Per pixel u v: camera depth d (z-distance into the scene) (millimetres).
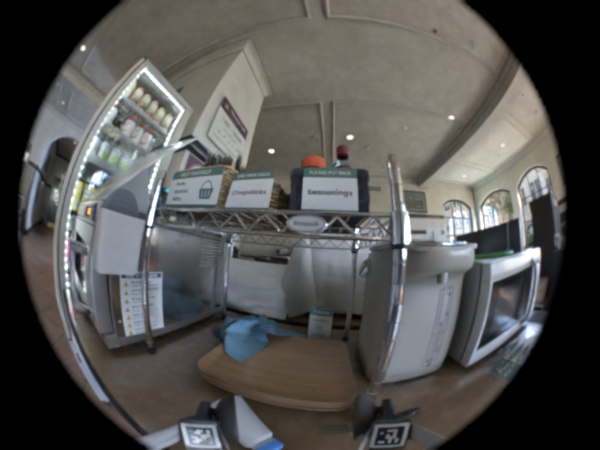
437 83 1190
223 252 611
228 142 1320
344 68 1494
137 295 239
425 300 226
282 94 2048
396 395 146
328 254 724
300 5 712
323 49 1270
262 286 721
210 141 1108
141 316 233
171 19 547
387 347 144
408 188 4017
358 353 334
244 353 298
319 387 198
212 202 267
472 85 835
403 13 483
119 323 168
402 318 230
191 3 440
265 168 4440
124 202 214
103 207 168
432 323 208
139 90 460
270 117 2551
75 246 118
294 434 92
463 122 1558
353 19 791
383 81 1536
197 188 281
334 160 3754
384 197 4113
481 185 2948
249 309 672
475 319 159
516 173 1333
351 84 1724
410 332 216
